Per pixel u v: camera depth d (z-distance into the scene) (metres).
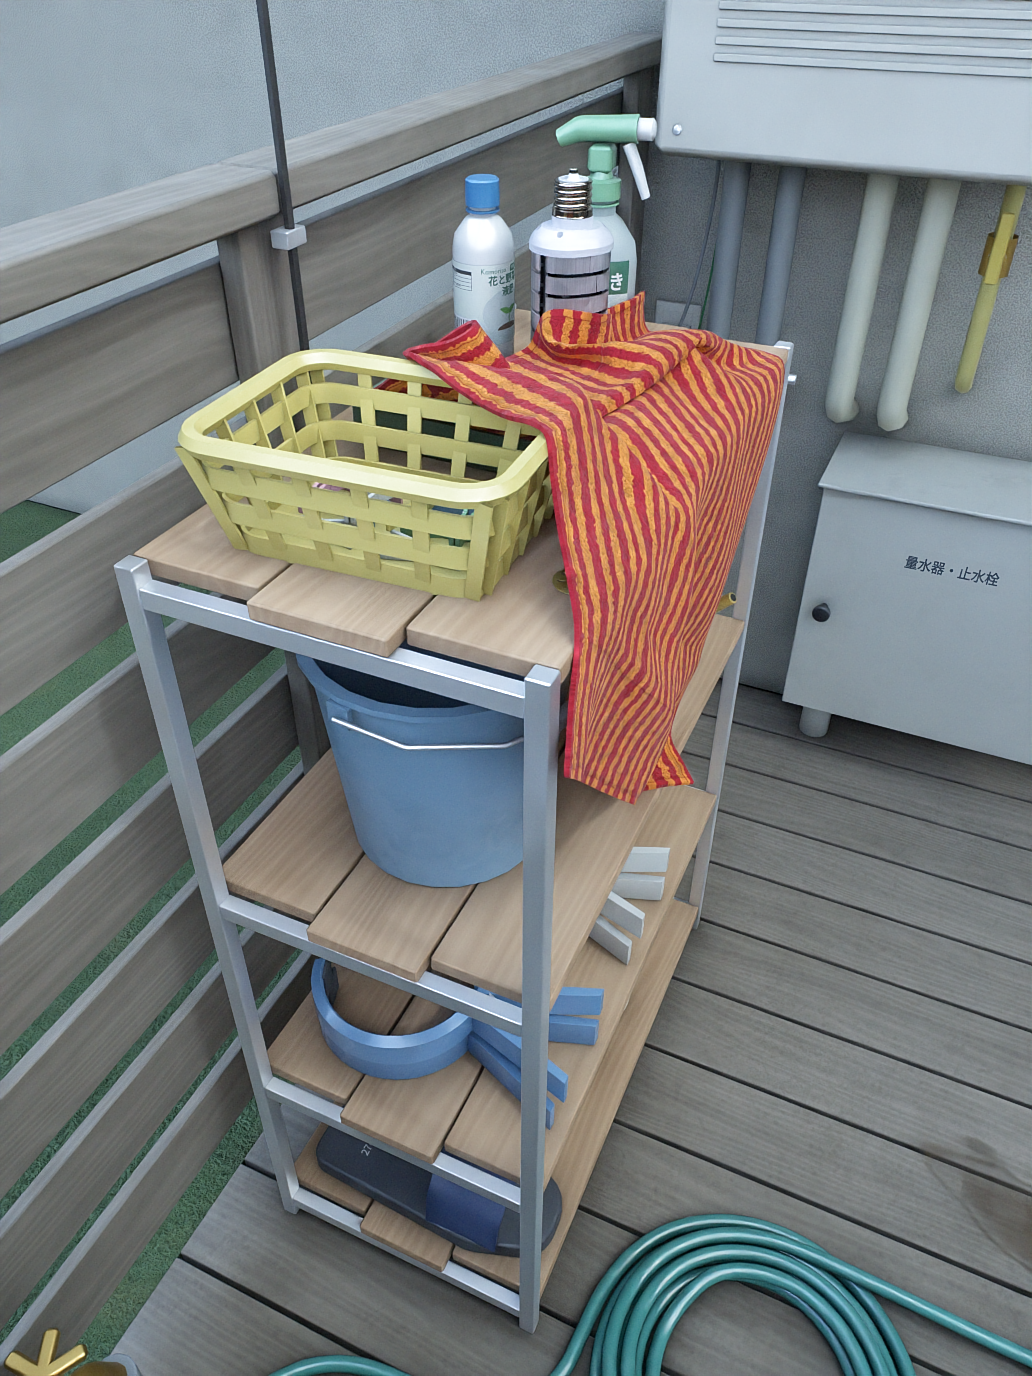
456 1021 1.037
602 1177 1.274
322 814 0.976
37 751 0.781
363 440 0.802
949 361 1.573
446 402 0.763
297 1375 1.095
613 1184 1.267
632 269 1.006
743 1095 1.359
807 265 1.582
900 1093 1.362
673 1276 1.158
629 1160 1.291
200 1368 1.113
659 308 1.705
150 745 0.899
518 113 1.121
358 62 1.697
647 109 1.523
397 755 0.794
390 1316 1.152
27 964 0.830
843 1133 1.319
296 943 0.889
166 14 1.791
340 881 0.913
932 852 1.699
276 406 0.757
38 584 0.740
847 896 1.625
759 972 1.512
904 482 1.548
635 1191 1.260
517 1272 1.136
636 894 1.249
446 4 1.593
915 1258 1.200
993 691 1.627
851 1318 1.122
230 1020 1.145
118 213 0.687
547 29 1.553
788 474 1.777
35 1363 0.735
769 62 1.231
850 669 1.712
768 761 1.875
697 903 1.538
